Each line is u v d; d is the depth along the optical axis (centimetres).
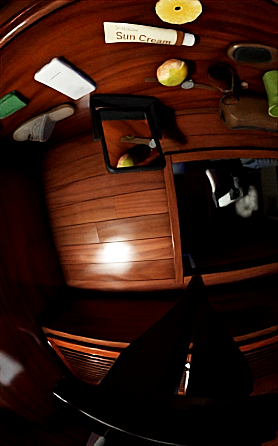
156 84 30.1
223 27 8.2
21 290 45.1
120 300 63.5
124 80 27.5
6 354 29.7
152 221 56.5
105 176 56.0
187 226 53.2
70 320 52.4
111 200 57.7
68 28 9.0
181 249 54.6
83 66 20.0
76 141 54.9
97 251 63.7
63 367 52.2
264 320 33.7
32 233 55.0
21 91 20.7
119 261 62.7
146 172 52.9
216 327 5.2
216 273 53.8
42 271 57.6
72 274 69.5
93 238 62.7
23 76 16.5
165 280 60.7
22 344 37.7
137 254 60.5
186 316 6.4
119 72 24.2
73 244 65.4
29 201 54.3
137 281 63.3
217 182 47.7
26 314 44.3
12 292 41.0
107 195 57.5
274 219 45.3
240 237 49.9
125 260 62.1
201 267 55.4
